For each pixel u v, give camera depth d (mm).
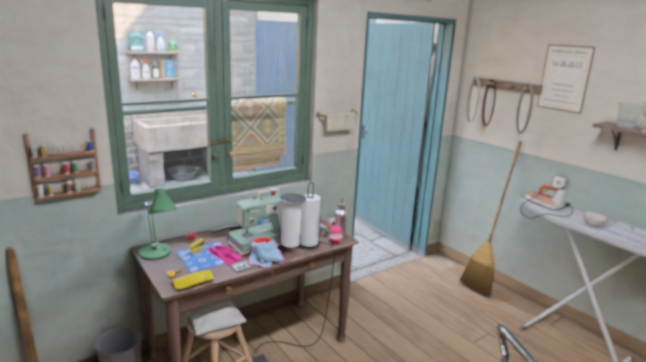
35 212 2196
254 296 3152
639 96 2697
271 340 2956
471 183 3826
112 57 2245
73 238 2337
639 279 2850
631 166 2793
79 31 2083
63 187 2238
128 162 2443
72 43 2081
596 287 3086
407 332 3087
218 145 2723
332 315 3246
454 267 3992
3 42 1927
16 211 2146
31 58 2004
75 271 2391
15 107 2022
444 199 4099
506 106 3447
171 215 2617
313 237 2584
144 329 2730
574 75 2991
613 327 3025
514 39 3304
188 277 2205
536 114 3259
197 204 2693
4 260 2176
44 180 2179
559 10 3005
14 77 1987
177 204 2640
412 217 4172
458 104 3810
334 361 2786
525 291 3550
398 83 4067
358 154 3334
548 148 3223
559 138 3145
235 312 2413
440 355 2870
